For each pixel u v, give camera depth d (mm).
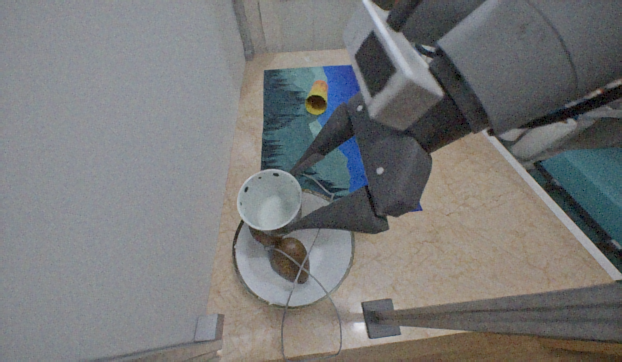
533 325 111
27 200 152
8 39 150
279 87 859
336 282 360
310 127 710
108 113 226
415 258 454
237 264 374
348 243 403
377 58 102
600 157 833
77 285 180
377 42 105
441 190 558
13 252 142
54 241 166
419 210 521
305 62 989
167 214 310
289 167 606
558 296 99
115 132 233
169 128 335
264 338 373
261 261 422
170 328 293
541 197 547
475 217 511
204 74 495
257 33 1019
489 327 139
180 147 362
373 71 103
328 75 915
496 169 599
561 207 858
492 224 499
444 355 941
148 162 280
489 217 510
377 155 163
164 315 283
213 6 607
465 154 634
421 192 153
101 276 202
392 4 2570
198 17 492
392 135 157
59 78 181
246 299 409
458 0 175
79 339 178
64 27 189
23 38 159
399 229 493
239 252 393
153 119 299
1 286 135
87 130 202
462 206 529
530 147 1057
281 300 350
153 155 291
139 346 238
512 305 121
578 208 801
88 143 201
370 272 437
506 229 492
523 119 118
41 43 170
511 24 99
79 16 204
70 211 180
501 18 102
